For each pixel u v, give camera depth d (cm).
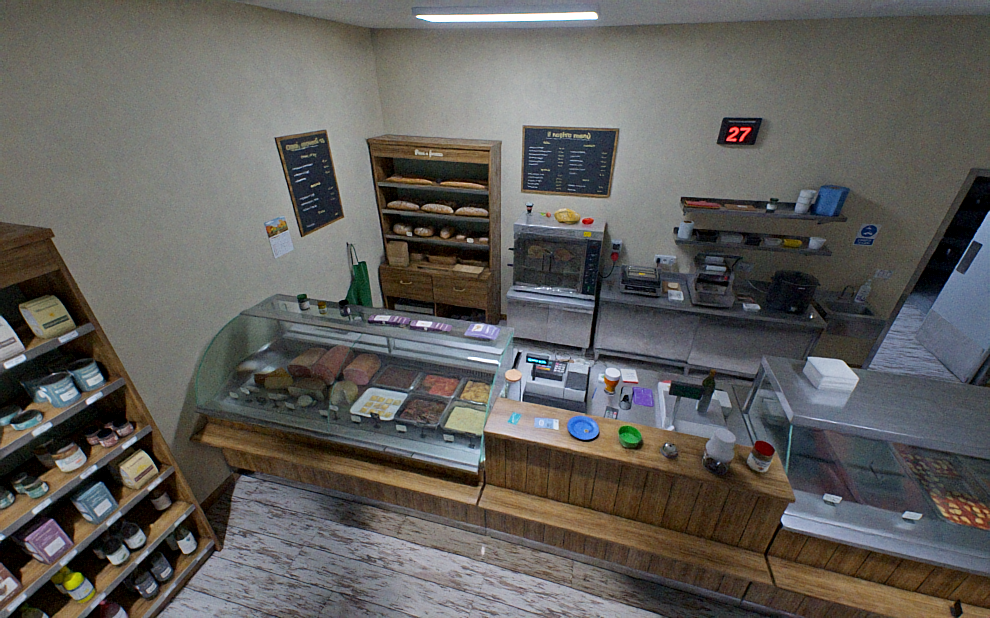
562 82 390.4
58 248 203.5
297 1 264.6
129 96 223.6
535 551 277.1
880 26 322.3
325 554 275.2
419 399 292.9
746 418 264.3
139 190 233.2
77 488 223.1
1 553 194.4
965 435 196.1
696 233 420.5
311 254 368.4
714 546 219.1
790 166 377.7
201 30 255.4
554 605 250.3
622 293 419.9
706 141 384.1
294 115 331.3
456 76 411.3
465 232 467.1
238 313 304.0
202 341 280.3
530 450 225.7
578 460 219.9
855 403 213.4
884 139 353.3
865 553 199.8
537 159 426.9
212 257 279.0
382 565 269.0
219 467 308.0
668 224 426.8
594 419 231.6
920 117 341.4
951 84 327.9
